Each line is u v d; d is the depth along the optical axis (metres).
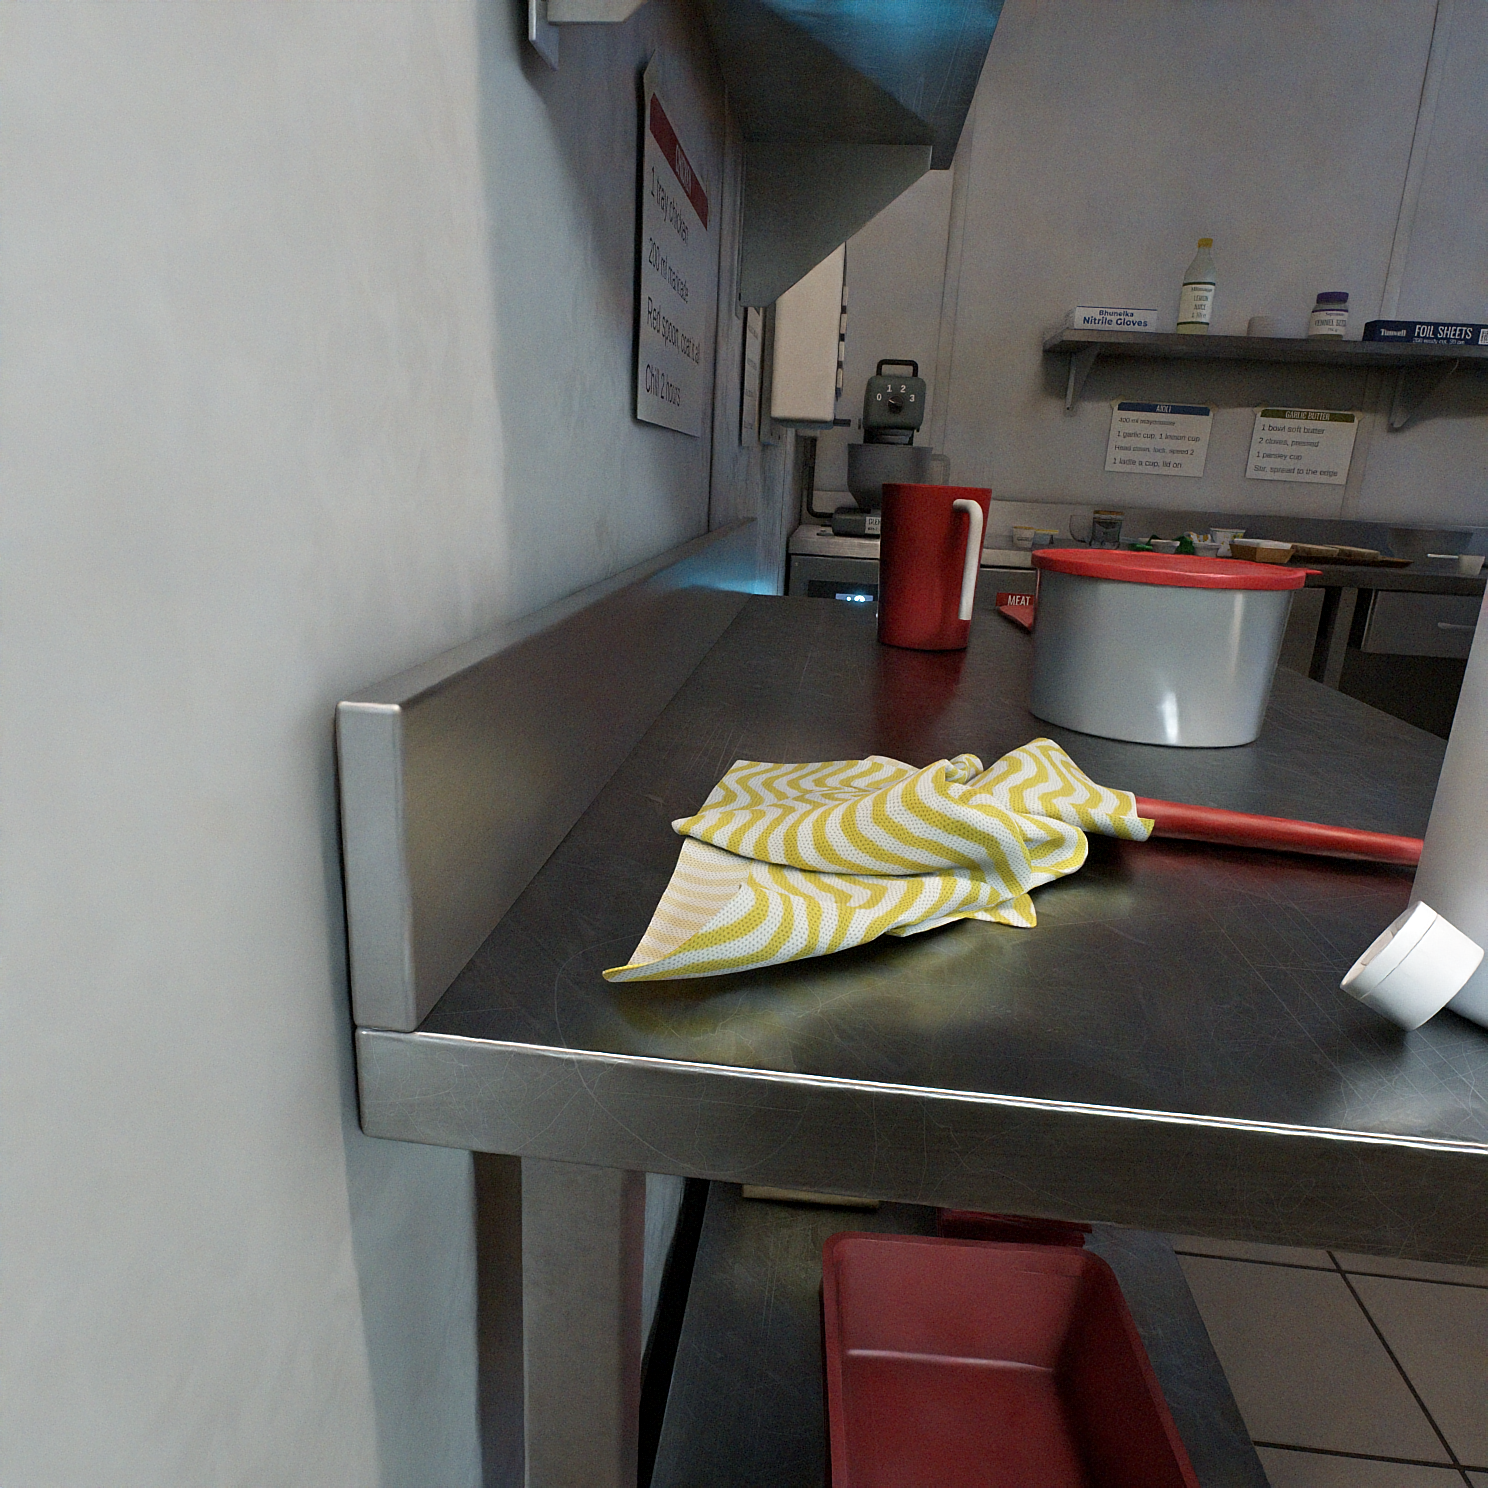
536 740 0.399
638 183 0.613
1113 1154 0.280
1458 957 0.306
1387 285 2.741
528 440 0.442
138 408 0.199
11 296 0.167
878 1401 0.873
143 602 0.205
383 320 0.299
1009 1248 0.898
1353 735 0.720
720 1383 0.932
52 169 0.173
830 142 1.029
